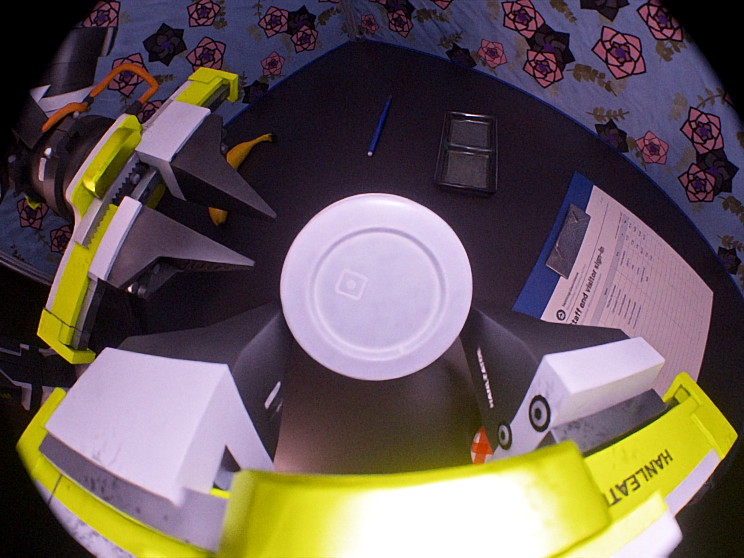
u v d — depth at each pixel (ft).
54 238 0.882
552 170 1.006
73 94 0.187
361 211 0.245
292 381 0.926
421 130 1.182
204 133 0.349
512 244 0.941
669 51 0.338
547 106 1.131
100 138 0.246
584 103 0.936
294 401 0.902
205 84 0.392
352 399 0.874
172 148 0.317
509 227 0.962
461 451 0.760
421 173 1.100
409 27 1.287
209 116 0.357
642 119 0.712
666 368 0.642
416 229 0.252
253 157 1.335
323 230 0.247
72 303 0.239
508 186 1.016
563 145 1.038
